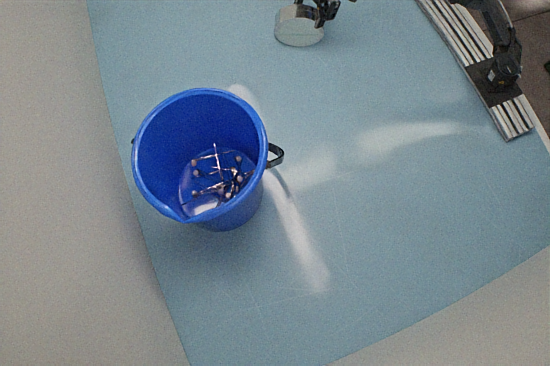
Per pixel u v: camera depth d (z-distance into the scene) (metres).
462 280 0.992
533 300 0.522
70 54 0.960
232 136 1.043
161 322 0.906
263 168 0.822
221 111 0.938
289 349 0.967
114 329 0.643
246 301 1.007
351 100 1.150
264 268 1.029
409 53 1.189
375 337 0.965
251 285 1.018
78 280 0.591
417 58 1.183
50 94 0.745
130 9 1.293
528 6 2.250
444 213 1.045
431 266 1.008
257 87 1.175
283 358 0.961
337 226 1.050
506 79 1.048
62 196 0.653
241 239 1.052
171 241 1.058
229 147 1.112
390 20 1.227
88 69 1.097
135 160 0.841
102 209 0.833
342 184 1.081
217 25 1.248
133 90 1.195
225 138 1.066
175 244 1.056
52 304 0.482
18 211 0.487
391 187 1.073
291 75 1.181
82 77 1.012
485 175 1.069
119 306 0.710
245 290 1.015
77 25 1.109
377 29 1.218
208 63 1.207
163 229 1.068
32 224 0.514
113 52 1.243
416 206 1.055
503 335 0.442
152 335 0.809
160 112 0.878
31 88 0.656
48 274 0.506
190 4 1.281
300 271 1.022
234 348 0.973
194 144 1.064
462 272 0.998
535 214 1.028
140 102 1.181
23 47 0.661
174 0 1.291
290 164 1.104
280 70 1.188
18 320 0.390
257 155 1.004
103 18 1.291
